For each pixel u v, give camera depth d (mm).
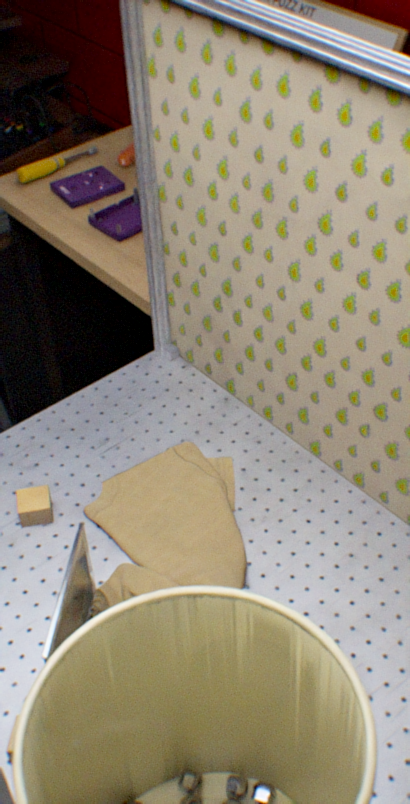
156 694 855
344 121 967
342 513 1232
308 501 1256
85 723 805
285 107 1026
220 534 1185
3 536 1221
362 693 695
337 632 1097
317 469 1292
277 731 878
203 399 1406
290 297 1182
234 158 1138
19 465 1315
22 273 2062
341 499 1250
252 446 1329
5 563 1188
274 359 1276
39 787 725
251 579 1157
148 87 1206
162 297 1422
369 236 1018
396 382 1098
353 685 702
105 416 1385
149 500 1250
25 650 1092
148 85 1204
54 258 2224
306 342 1200
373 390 1139
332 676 742
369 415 1168
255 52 1023
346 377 1169
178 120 1191
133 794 941
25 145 2261
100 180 1883
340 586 1145
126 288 1642
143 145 1248
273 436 1342
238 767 956
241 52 1040
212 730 913
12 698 1046
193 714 892
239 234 1204
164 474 1277
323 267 1104
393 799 949
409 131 907
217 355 1389
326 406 1232
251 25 979
